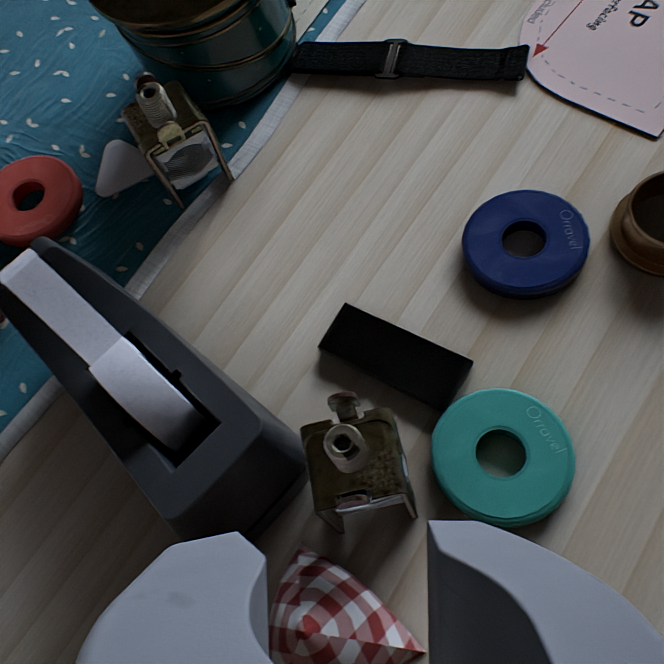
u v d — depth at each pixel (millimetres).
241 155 408
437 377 319
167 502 262
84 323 316
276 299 363
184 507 256
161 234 395
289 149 404
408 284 351
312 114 412
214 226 391
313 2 447
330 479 259
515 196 350
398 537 300
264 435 266
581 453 301
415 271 354
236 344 356
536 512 285
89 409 311
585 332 323
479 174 371
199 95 410
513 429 301
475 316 337
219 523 272
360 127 400
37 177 416
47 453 350
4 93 468
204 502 259
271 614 277
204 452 270
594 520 289
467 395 312
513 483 292
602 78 379
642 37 385
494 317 335
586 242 332
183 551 139
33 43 484
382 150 390
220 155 376
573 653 92
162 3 364
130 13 366
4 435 359
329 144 400
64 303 317
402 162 384
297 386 339
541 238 348
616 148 361
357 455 246
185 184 385
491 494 291
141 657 94
